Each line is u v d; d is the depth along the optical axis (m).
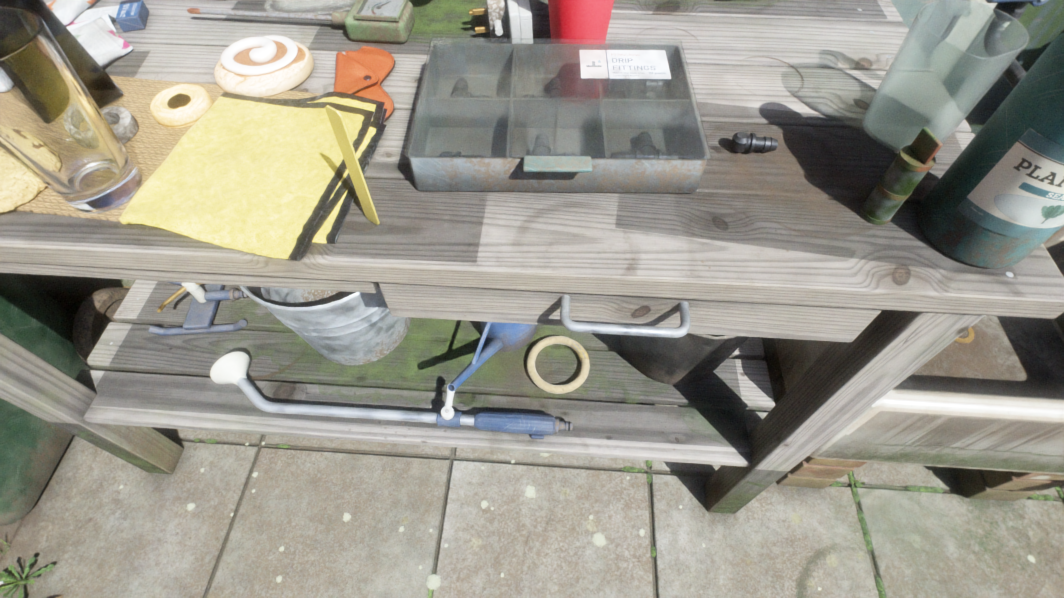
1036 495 1.164
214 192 0.490
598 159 0.473
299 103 0.564
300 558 1.096
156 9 0.704
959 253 0.451
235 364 0.956
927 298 0.444
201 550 1.105
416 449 1.227
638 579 1.073
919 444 0.881
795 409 0.758
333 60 0.635
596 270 0.454
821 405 0.687
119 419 0.955
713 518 1.139
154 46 0.654
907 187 0.445
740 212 0.492
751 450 0.915
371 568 1.085
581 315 0.569
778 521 1.136
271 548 1.108
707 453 0.918
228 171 0.506
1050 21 0.773
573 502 1.158
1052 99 0.356
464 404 0.970
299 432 0.941
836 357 0.656
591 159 0.465
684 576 1.076
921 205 0.482
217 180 0.499
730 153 0.539
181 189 0.492
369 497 1.165
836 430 0.746
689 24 0.680
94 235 0.478
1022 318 1.097
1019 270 0.453
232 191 0.491
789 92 0.597
